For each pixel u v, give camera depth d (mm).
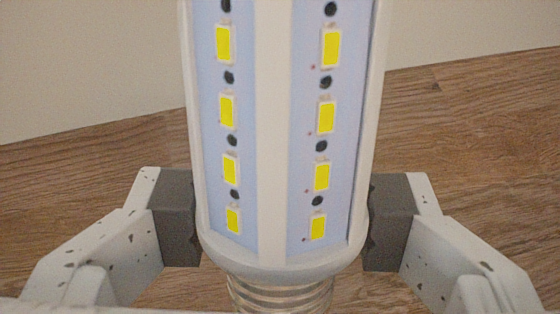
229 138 74
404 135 373
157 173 100
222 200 82
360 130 73
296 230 79
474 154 368
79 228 331
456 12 344
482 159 366
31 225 331
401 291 318
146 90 346
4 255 320
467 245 81
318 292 96
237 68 65
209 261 324
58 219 334
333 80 66
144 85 340
